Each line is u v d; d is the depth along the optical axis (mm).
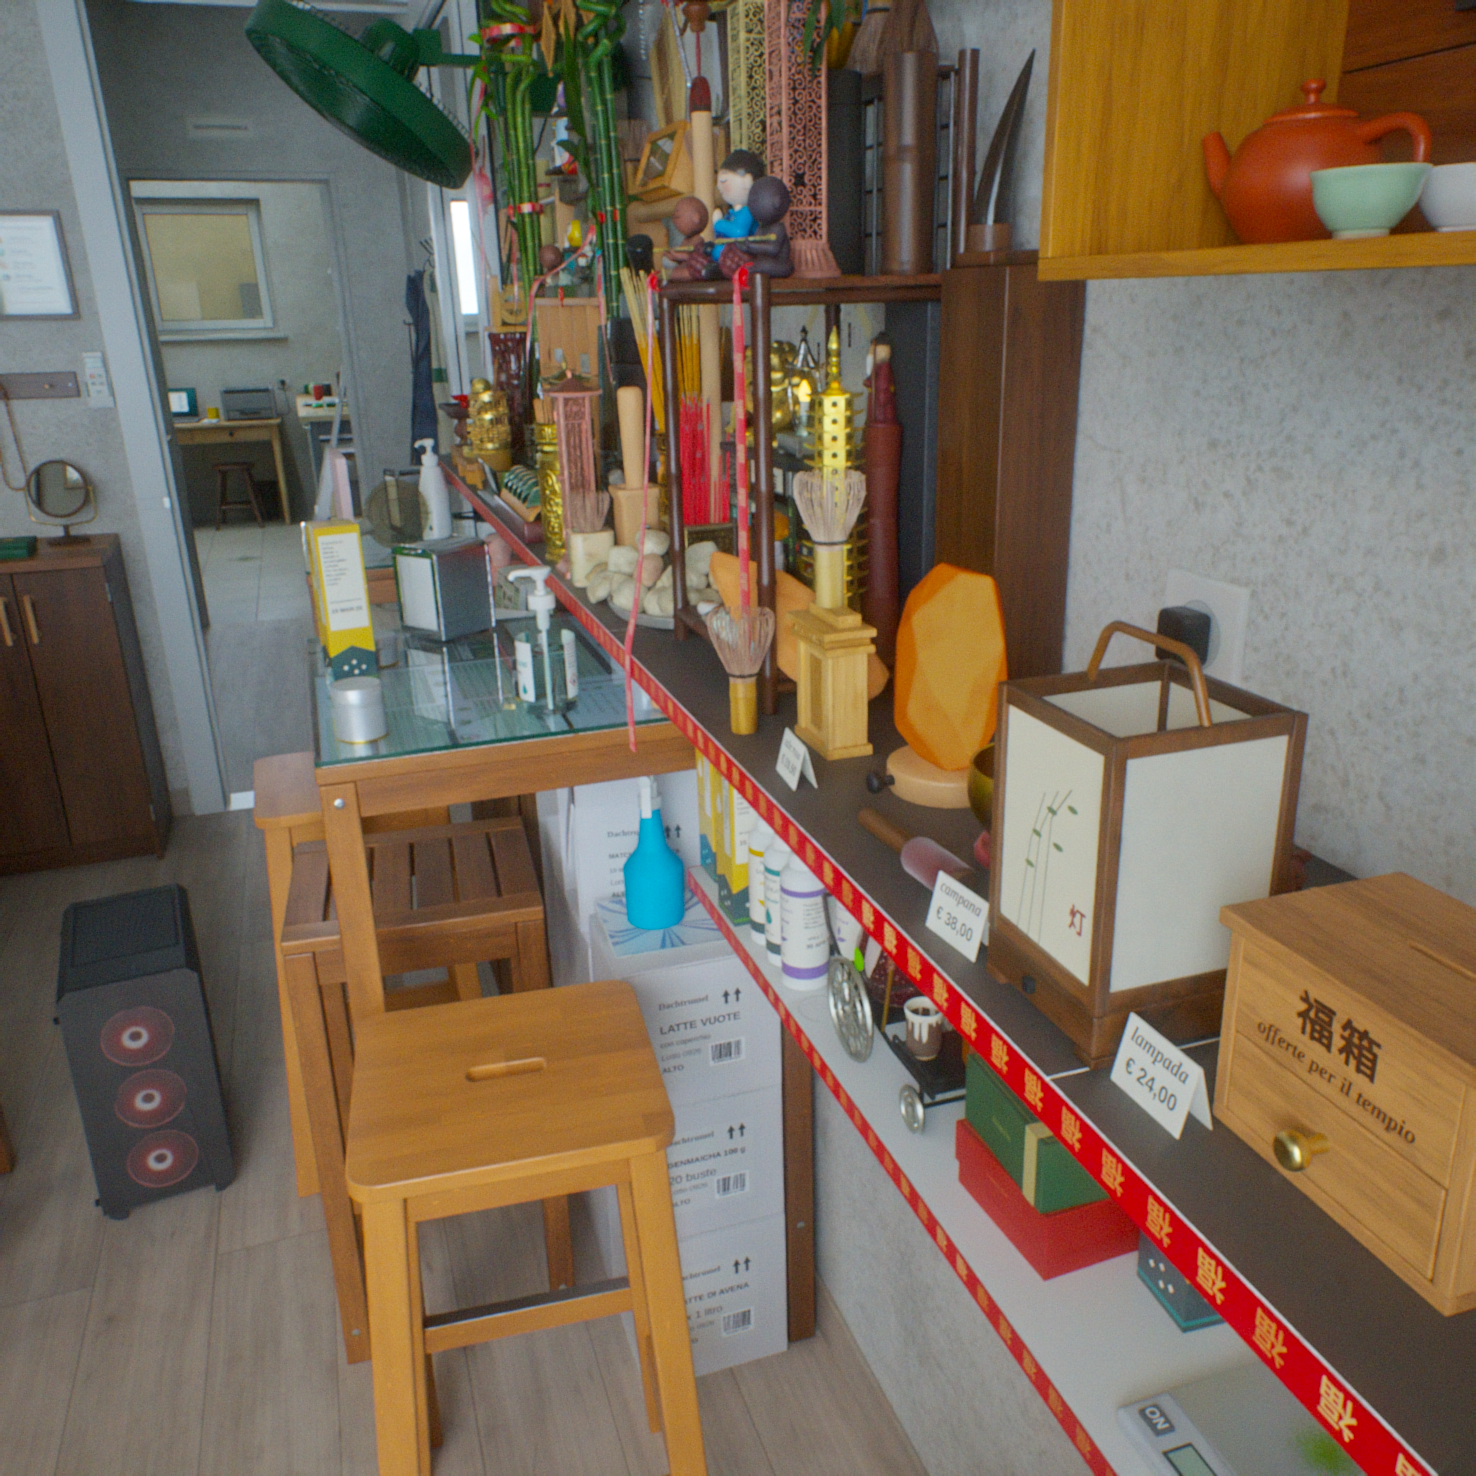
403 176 5905
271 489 9936
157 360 6143
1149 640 618
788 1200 1928
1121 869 598
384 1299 1318
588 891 1915
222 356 9550
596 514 1674
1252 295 844
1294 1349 474
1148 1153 568
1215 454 897
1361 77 733
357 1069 1457
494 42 2395
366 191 6204
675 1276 1394
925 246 1092
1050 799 636
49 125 3511
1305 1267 502
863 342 1419
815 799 969
